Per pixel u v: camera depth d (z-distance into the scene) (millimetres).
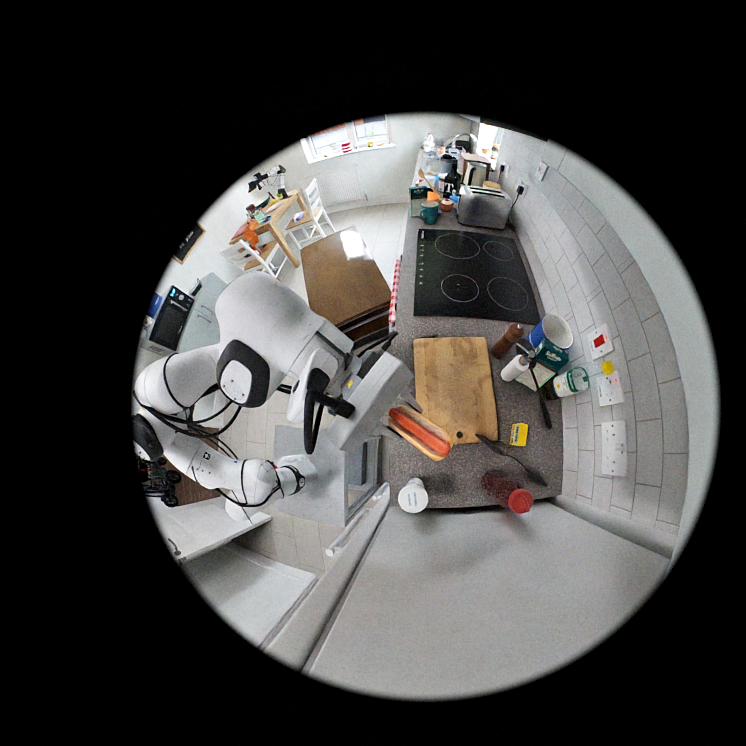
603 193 69
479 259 696
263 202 1035
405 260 696
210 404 1305
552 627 116
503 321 653
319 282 1213
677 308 54
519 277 685
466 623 156
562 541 319
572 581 188
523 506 358
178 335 681
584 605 130
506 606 177
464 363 607
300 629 112
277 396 1524
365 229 1865
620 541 237
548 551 296
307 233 1894
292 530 1340
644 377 271
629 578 133
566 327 493
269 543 1300
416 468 575
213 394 1343
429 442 284
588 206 274
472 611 178
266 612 640
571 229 387
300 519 1361
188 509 801
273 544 1301
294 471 614
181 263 590
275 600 794
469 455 582
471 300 658
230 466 351
